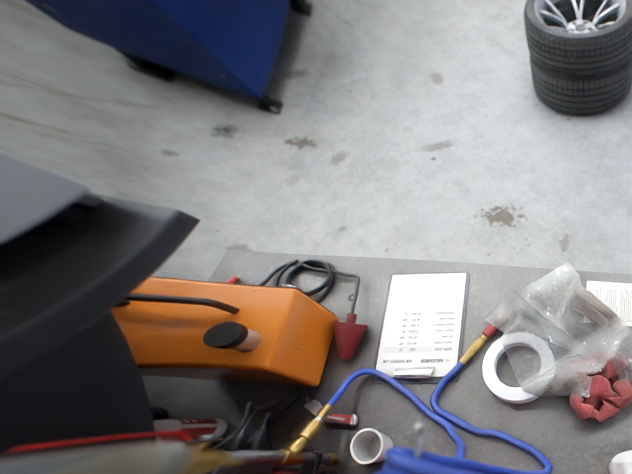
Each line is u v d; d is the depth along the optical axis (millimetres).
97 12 2414
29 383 668
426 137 2506
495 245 2177
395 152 2467
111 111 2535
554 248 2159
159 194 2353
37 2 2489
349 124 2589
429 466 392
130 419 728
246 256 1133
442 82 2715
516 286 1068
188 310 844
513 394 923
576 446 909
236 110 2616
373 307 1056
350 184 2382
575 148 2424
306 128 2582
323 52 2844
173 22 2310
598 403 934
